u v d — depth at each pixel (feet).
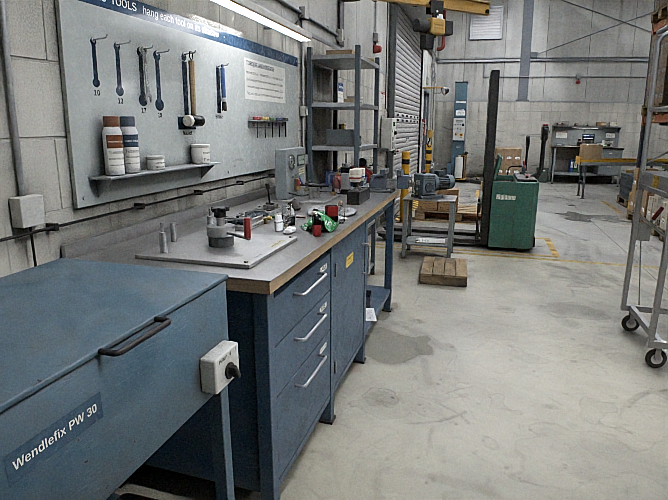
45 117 5.009
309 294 6.124
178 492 6.021
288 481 6.250
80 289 3.809
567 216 25.286
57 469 2.546
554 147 39.491
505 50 40.925
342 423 7.517
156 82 6.595
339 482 6.237
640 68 38.302
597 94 39.644
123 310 3.380
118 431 3.007
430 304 12.612
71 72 5.194
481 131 42.936
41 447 2.436
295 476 6.344
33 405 2.380
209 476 5.667
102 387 2.850
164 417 3.475
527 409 7.858
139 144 6.369
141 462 3.246
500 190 17.546
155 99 6.606
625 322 10.842
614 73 38.933
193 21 7.296
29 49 4.744
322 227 6.743
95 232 5.833
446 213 24.253
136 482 6.177
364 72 17.922
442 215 24.054
